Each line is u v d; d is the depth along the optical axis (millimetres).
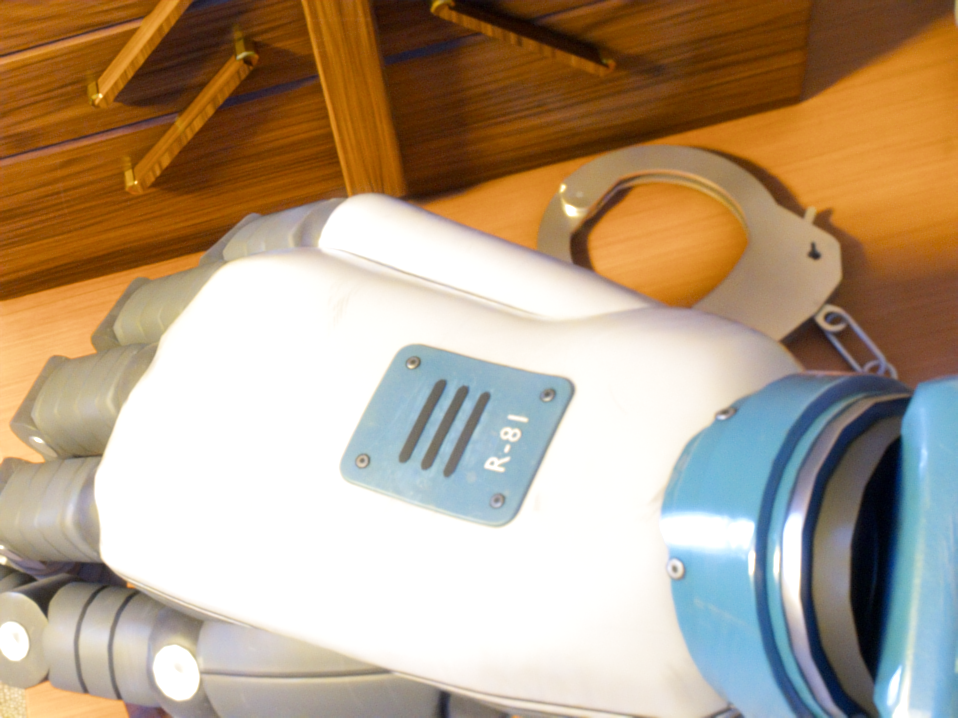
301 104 566
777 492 263
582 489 295
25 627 389
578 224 585
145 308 418
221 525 334
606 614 284
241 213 614
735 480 267
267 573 327
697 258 571
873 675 296
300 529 324
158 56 539
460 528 305
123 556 353
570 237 585
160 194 600
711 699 284
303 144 584
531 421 309
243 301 365
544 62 561
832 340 537
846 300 547
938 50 591
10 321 641
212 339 362
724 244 571
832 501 259
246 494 334
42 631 385
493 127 587
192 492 341
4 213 600
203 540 337
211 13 525
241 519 332
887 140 576
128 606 376
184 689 358
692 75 574
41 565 421
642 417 297
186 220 615
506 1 534
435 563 306
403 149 592
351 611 315
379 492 318
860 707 263
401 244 365
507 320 333
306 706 334
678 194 588
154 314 410
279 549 325
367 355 339
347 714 330
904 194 562
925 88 583
